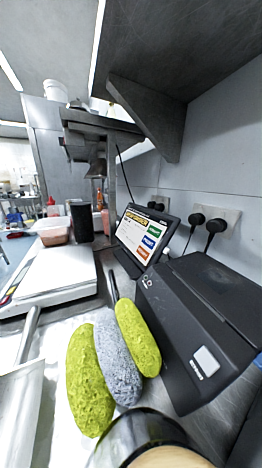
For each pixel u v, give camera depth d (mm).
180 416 120
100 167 500
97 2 709
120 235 432
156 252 275
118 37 156
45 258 329
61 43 943
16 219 3542
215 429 117
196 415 126
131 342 133
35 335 200
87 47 978
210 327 112
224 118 231
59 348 185
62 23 812
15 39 901
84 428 90
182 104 290
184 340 116
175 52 174
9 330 205
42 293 230
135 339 122
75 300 269
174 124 302
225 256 268
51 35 884
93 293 274
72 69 1185
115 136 364
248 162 208
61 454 104
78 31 863
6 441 107
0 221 3101
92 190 959
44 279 256
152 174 496
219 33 147
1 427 114
